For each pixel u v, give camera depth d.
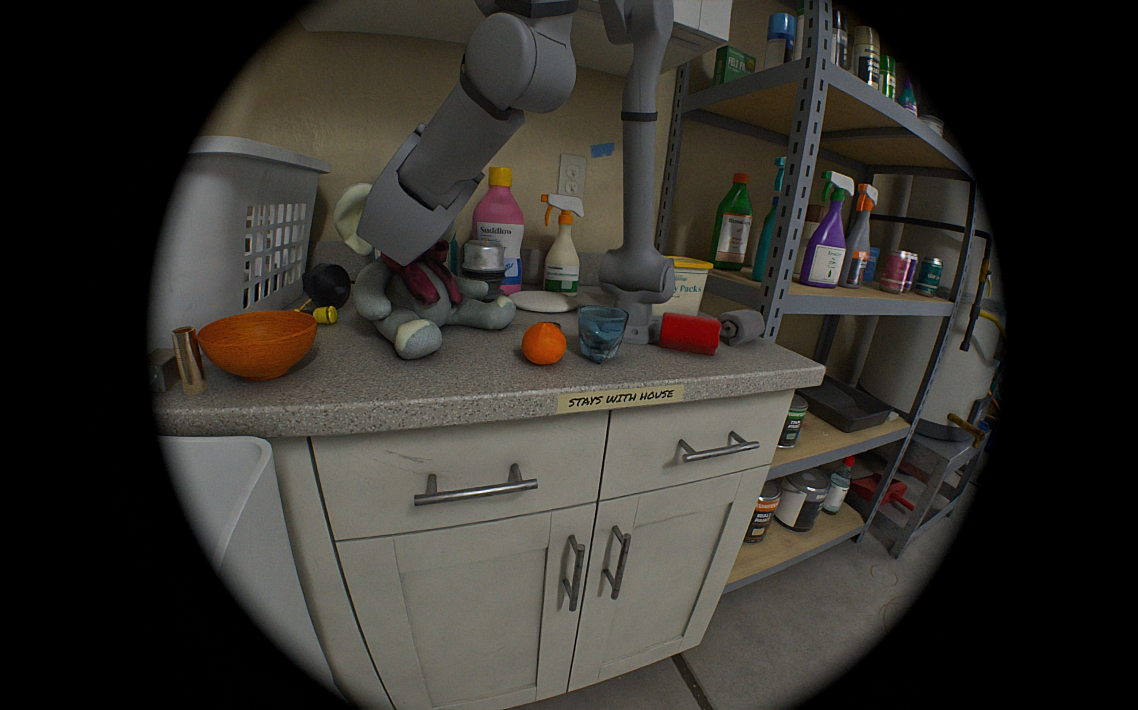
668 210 1.053
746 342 0.655
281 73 0.654
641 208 0.529
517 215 0.787
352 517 0.418
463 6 0.591
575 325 0.656
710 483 0.621
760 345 0.646
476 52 0.265
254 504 0.247
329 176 0.760
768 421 0.620
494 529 0.495
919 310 0.918
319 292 0.572
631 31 0.411
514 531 0.509
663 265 0.557
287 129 0.698
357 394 0.359
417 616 0.514
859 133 0.884
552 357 0.460
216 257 0.372
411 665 0.538
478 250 0.689
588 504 0.540
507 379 0.425
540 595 0.585
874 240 1.426
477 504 0.472
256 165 0.411
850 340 1.576
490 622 0.570
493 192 0.758
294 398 0.336
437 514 0.457
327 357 0.432
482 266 0.698
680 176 1.042
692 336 0.550
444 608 0.526
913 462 1.186
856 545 1.288
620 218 1.023
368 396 0.358
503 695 0.651
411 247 0.385
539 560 0.556
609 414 0.503
